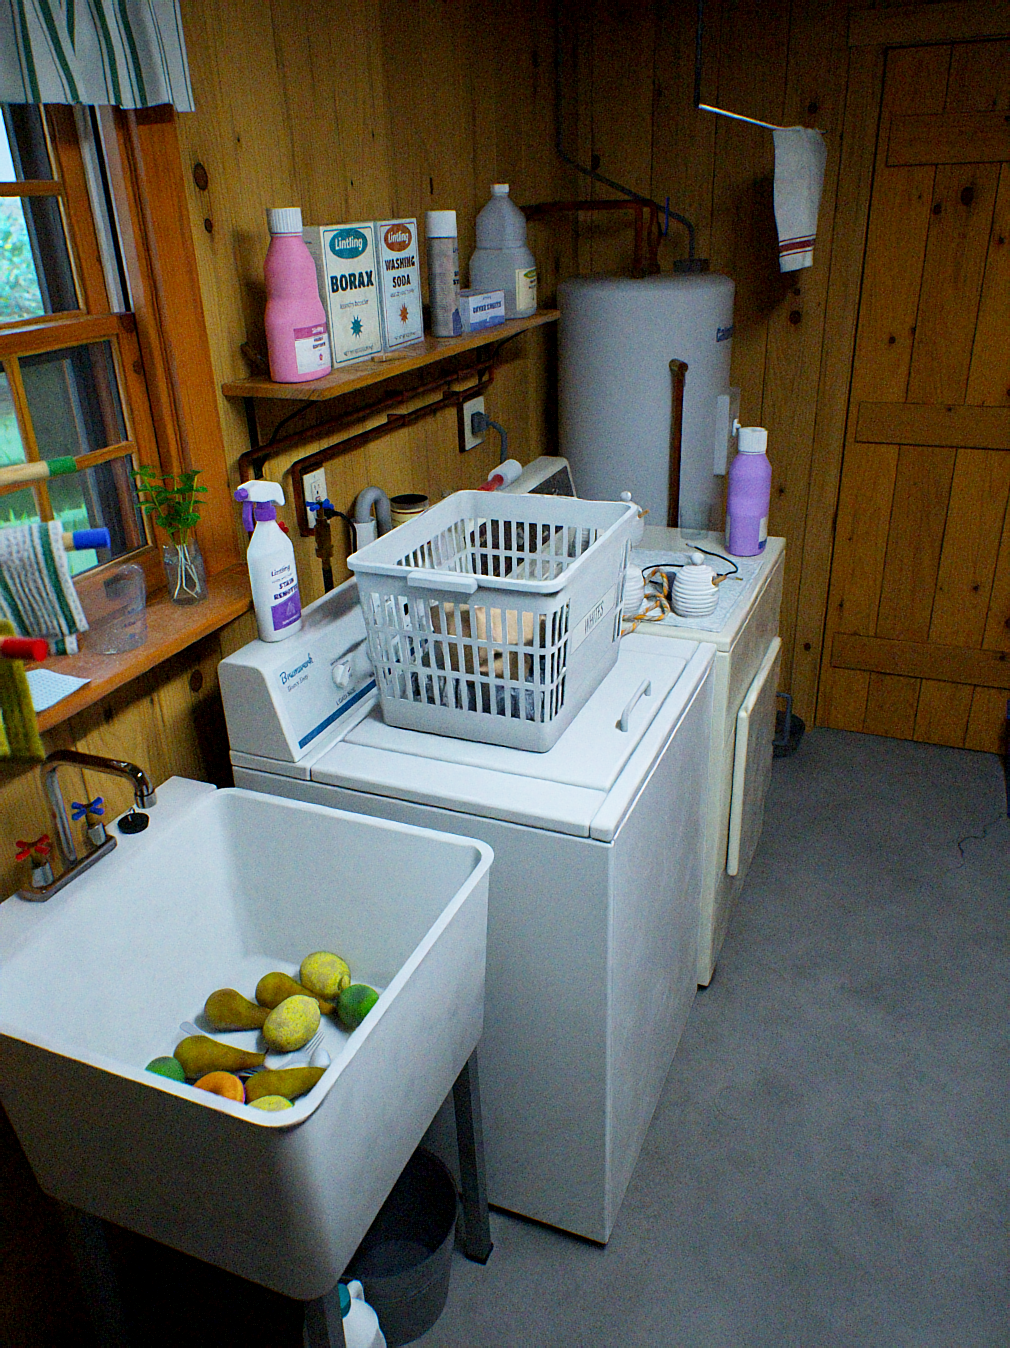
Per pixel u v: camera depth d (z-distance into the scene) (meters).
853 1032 2.313
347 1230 1.261
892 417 3.069
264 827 1.678
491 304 2.326
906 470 3.131
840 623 3.402
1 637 0.859
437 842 1.547
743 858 2.688
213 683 1.842
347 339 1.881
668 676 1.889
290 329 1.688
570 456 2.938
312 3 1.835
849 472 3.197
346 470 2.152
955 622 3.257
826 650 3.459
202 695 1.818
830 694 3.516
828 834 3.007
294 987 1.648
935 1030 2.311
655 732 1.707
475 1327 1.743
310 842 1.650
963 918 2.653
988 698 3.314
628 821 1.548
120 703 1.632
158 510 1.599
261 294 1.815
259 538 1.618
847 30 2.718
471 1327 1.744
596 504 1.865
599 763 1.614
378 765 1.638
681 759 1.854
